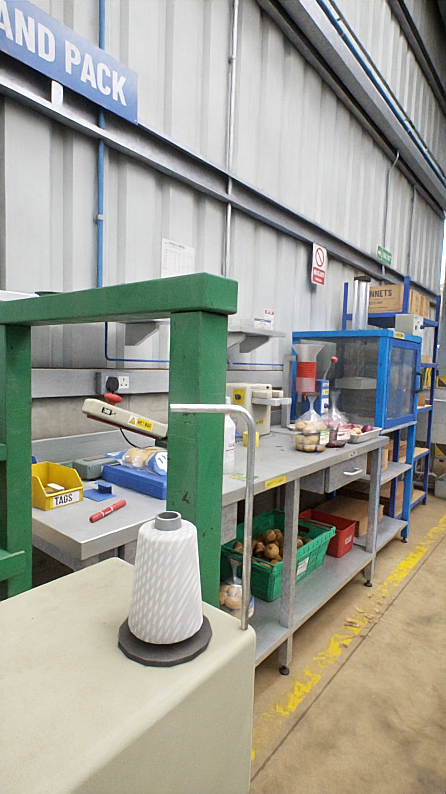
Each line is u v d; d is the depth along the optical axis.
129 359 1.790
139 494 1.213
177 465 0.498
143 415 1.892
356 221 3.618
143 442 1.852
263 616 1.760
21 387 0.799
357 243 3.705
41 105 1.455
